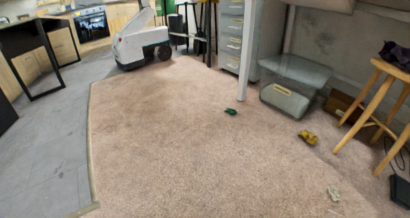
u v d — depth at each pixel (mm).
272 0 790
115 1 1951
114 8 2027
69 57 1917
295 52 1060
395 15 388
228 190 456
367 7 487
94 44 2094
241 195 438
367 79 666
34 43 1071
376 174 389
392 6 364
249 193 442
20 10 1240
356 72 718
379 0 368
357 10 571
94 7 1786
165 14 1739
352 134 455
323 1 425
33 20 726
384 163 361
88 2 2001
